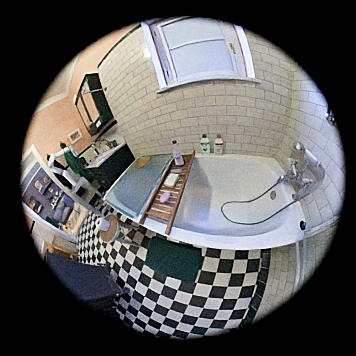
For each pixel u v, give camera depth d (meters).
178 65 0.323
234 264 0.451
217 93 0.373
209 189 0.969
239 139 0.570
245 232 0.501
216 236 0.300
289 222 0.188
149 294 0.301
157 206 0.459
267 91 0.203
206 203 0.866
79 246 0.586
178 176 0.561
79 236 0.761
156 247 0.719
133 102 0.528
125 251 0.690
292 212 0.206
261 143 0.506
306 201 0.153
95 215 1.169
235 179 0.780
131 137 0.861
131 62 0.201
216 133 0.608
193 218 0.780
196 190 1.009
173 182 0.519
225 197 0.855
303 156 0.170
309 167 0.144
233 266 0.439
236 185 0.813
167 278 0.463
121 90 0.418
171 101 0.496
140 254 0.671
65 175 0.492
